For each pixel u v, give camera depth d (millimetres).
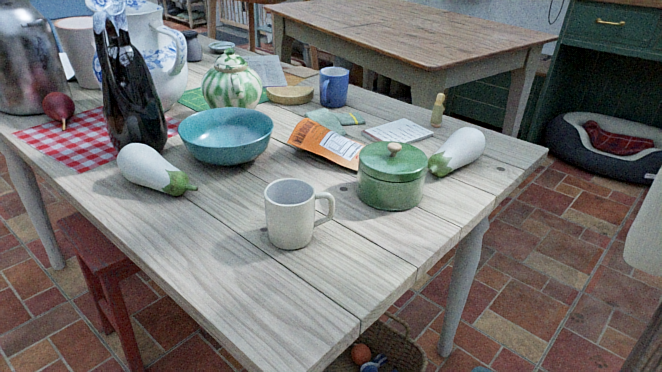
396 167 795
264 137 902
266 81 1391
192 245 728
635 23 2092
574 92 2813
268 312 614
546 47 2838
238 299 632
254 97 1088
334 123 1117
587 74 2728
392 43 1767
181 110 1190
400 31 1937
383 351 1412
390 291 654
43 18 1064
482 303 1654
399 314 1596
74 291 1650
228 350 593
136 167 828
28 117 1121
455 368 1419
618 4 2110
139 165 828
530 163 996
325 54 3672
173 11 5133
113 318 1236
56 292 1645
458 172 954
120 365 1398
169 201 832
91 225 1244
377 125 1147
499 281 1754
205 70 1473
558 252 1915
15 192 2180
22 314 1558
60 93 1082
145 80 893
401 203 814
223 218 792
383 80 3366
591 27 2211
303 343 572
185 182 829
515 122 2119
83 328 1512
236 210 813
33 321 1533
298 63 3916
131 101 882
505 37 1888
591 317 1617
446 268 1807
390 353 1457
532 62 1965
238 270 681
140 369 1358
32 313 1563
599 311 1642
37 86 1101
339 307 625
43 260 1785
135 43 1048
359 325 609
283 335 582
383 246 739
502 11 2932
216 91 1052
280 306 623
